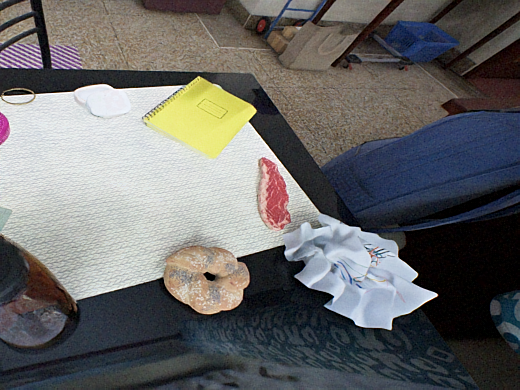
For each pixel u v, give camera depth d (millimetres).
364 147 590
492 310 370
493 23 2290
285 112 1786
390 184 494
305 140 1670
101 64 1744
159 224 381
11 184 377
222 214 406
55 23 1908
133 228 371
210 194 421
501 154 396
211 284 323
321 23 2411
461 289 732
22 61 1628
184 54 1958
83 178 400
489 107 696
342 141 1723
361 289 355
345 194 554
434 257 775
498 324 358
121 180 409
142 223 377
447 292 759
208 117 498
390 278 383
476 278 704
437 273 773
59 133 438
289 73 2052
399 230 518
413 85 2259
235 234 391
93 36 1897
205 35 2151
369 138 1785
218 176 443
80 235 354
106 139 447
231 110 520
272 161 481
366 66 2308
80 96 482
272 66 2065
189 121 482
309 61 2034
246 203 423
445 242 750
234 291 325
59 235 350
